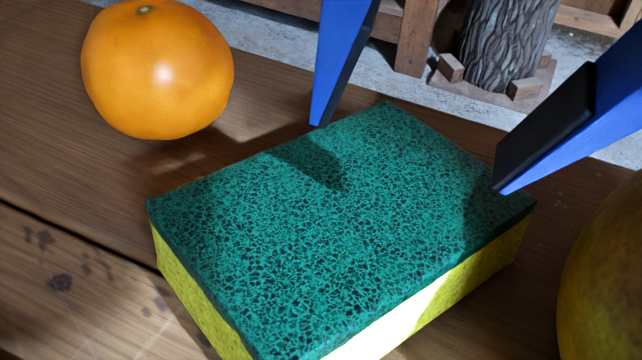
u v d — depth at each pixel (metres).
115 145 0.226
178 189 0.165
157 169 0.217
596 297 0.124
